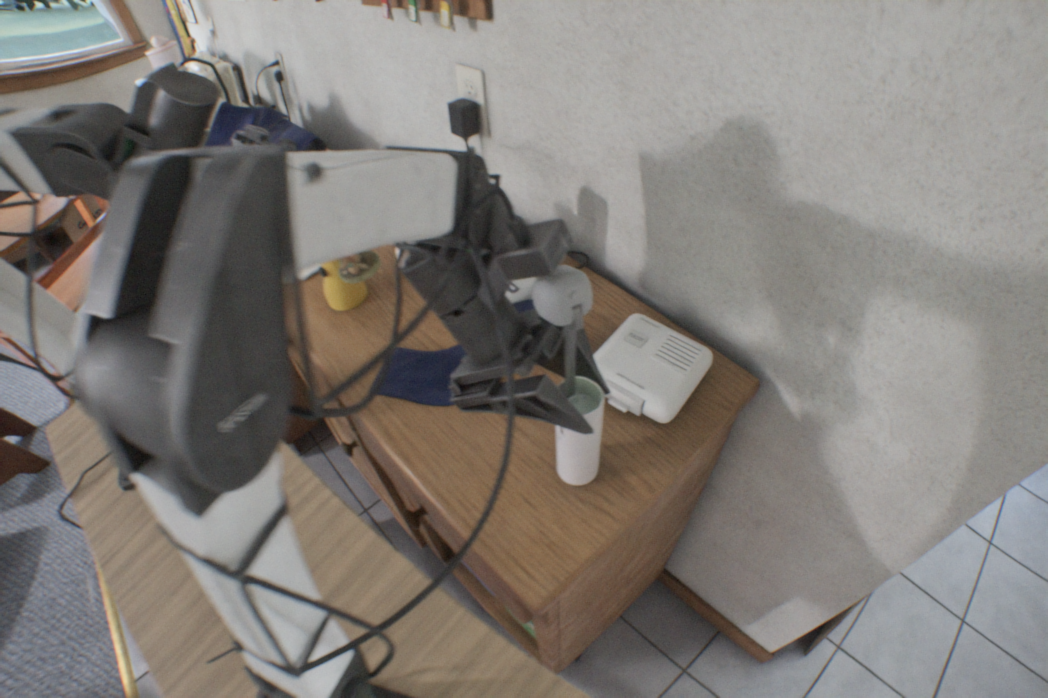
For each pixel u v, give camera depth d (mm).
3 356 412
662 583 1285
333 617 452
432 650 435
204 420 155
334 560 494
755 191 528
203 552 193
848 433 595
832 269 504
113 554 473
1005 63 274
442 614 459
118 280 160
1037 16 254
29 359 1519
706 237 618
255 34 1445
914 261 420
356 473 1535
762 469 766
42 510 1382
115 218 165
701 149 551
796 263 537
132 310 172
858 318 507
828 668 1073
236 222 154
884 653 1071
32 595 1192
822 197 468
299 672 244
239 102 1509
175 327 148
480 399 458
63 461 558
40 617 1151
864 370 532
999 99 287
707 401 629
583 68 605
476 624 453
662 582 1281
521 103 728
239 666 406
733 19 425
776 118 458
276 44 1338
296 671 238
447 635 445
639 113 585
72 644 1104
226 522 185
